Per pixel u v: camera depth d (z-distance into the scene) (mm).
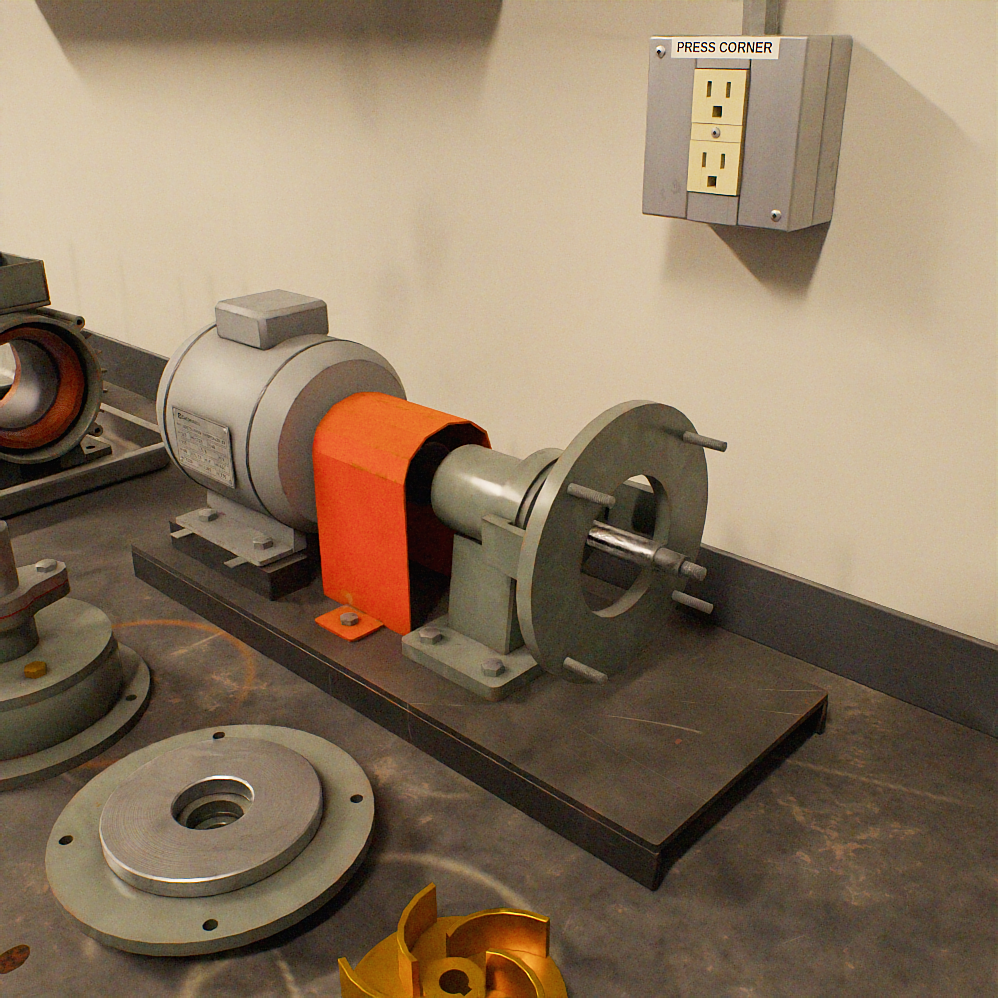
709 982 478
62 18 1175
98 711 647
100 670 646
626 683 645
